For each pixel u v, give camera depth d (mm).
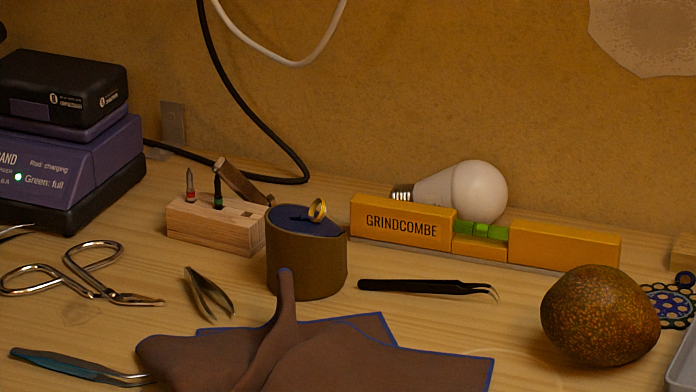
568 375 1105
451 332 1158
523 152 1323
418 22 1308
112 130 1332
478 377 1099
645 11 1219
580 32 1252
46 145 1306
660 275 1231
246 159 1428
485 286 1196
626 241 1282
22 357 1123
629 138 1277
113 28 1442
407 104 1349
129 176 1358
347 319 1172
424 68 1326
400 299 1201
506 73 1296
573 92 1279
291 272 1139
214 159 1428
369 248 1274
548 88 1286
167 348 1084
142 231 1304
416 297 1204
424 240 1258
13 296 1209
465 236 1255
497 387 1092
